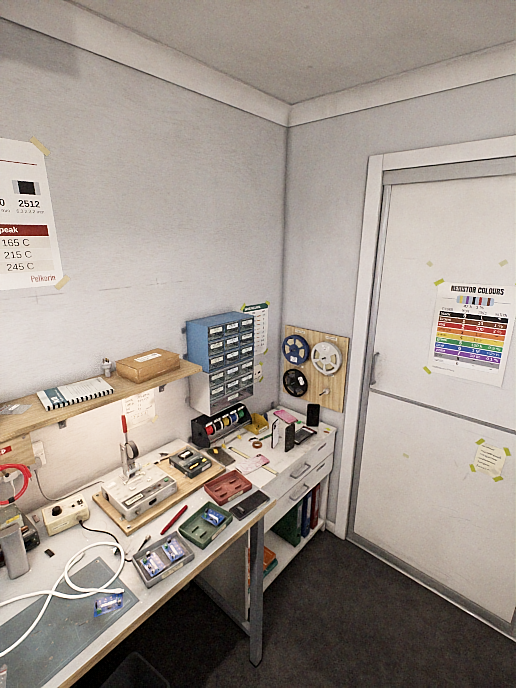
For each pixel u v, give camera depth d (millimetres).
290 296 2073
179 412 1679
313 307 1982
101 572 1006
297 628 1687
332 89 1552
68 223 1152
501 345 1439
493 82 1268
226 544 1119
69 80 1075
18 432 962
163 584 975
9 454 961
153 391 1538
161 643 1620
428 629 1687
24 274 1087
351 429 1966
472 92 1314
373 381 1853
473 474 1624
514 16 1029
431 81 1374
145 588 964
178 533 1112
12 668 782
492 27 1084
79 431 1322
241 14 1031
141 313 1420
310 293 1976
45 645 826
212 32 1124
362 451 1997
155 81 1275
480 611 1733
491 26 1079
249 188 1733
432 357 1633
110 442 1430
